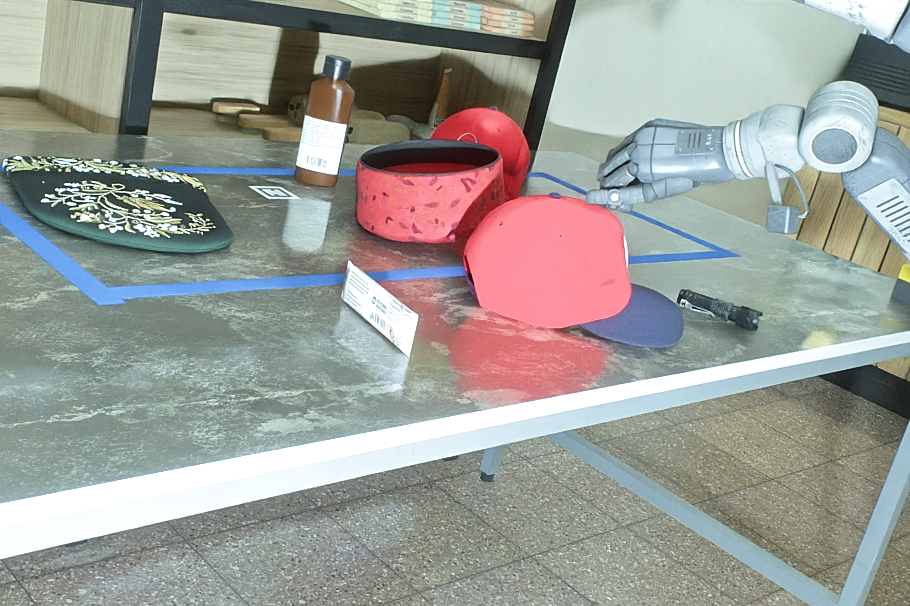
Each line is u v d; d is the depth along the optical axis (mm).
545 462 2766
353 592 2079
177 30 2141
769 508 2805
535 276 1262
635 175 1161
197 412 904
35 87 2005
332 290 1246
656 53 3147
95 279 1122
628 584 2319
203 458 837
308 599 2029
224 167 1642
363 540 2252
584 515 2555
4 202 1281
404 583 2142
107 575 1970
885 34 794
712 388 1325
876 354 1604
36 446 803
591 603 2222
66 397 880
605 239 1282
